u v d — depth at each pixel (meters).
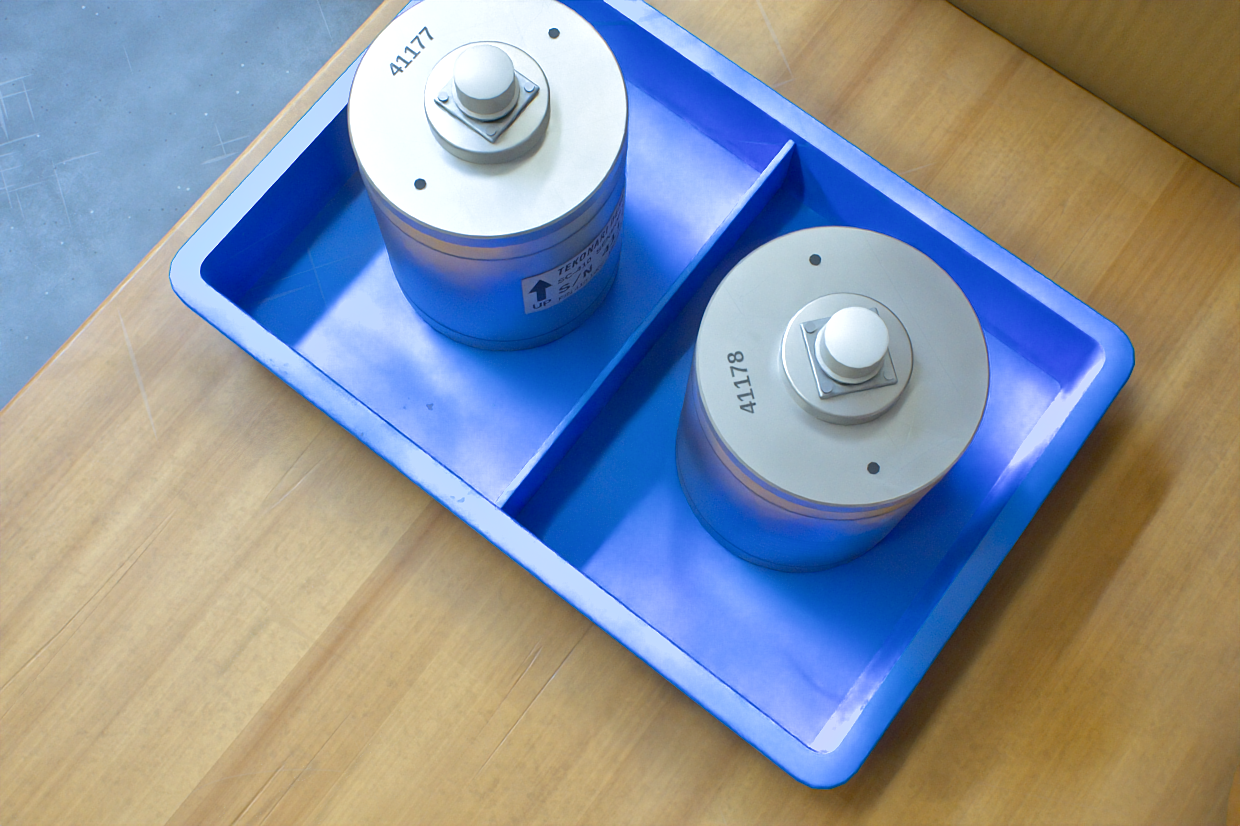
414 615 0.513
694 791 0.497
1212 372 0.546
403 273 0.505
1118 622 0.518
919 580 0.517
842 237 0.440
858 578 0.517
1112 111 0.577
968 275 0.526
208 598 0.513
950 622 0.476
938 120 0.574
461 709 0.504
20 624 0.509
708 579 0.516
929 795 0.499
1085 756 0.504
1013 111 0.576
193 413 0.532
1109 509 0.530
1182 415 0.541
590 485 0.525
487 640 0.511
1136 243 0.561
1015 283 0.511
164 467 0.526
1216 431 0.539
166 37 1.591
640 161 0.563
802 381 0.418
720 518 0.489
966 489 0.528
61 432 0.529
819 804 0.497
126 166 1.545
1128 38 0.539
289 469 0.527
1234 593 0.522
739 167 0.563
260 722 0.501
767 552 0.492
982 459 0.531
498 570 0.518
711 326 0.430
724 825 0.494
